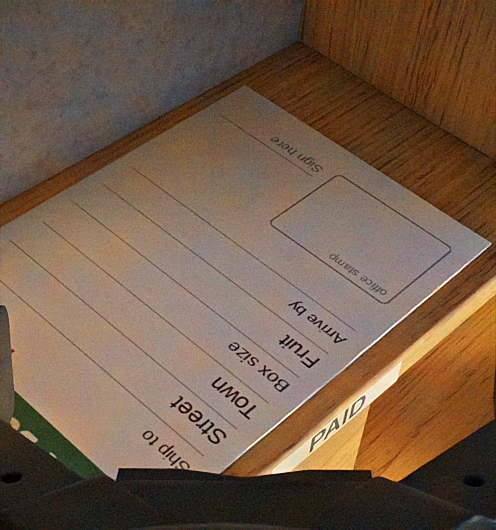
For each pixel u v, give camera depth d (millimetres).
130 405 387
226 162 480
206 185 468
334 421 395
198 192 465
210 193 465
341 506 110
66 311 414
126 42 454
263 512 125
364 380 404
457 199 477
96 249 438
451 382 664
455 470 122
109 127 477
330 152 490
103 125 473
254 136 493
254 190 469
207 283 430
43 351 400
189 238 446
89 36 436
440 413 647
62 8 416
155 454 374
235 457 375
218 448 377
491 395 659
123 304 419
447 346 683
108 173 469
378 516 108
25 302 416
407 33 495
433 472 122
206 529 73
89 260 433
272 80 525
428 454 627
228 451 377
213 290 427
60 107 447
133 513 109
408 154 495
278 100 515
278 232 452
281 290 430
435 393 657
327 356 409
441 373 668
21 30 407
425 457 625
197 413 387
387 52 509
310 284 434
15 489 119
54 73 433
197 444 378
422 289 436
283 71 530
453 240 457
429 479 120
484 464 123
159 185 466
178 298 423
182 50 485
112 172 470
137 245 441
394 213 466
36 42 416
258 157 484
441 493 117
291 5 528
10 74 416
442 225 463
